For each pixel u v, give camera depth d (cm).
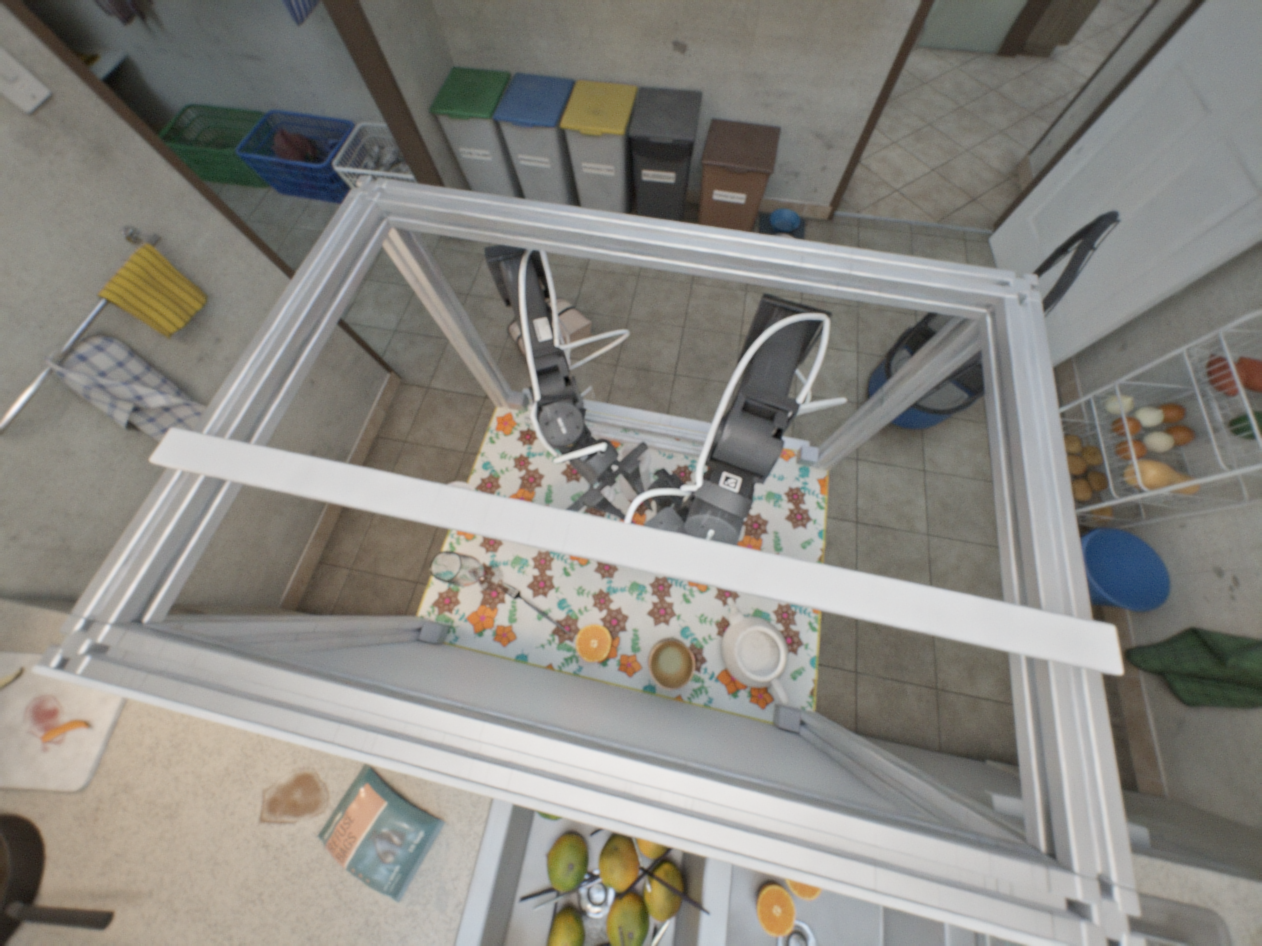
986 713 152.5
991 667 157.8
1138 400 152.8
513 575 89.7
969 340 53.6
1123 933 27.0
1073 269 112.9
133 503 111.1
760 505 94.8
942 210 244.0
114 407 96.0
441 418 197.7
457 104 189.7
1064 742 30.7
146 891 66.7
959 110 276.7
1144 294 155.8
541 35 188.4
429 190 52.2
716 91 195.5
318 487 36.6
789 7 165.4
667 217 219.6
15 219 84.5
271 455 37.7
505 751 31.5
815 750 65.7
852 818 29.2
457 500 36.1
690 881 73.5
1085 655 31.3
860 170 256.8
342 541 177.0
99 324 98.9
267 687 33.2
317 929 64.8
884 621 32.4
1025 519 37.4
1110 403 148.8
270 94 236.3
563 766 31.2
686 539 34.7
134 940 64.6
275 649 50.3
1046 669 32.8
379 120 238.3
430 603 87.8
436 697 34.4
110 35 223.3
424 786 71.3
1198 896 65.4
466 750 31.6
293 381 45.8
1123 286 164.2
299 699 32.9
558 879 73.9
